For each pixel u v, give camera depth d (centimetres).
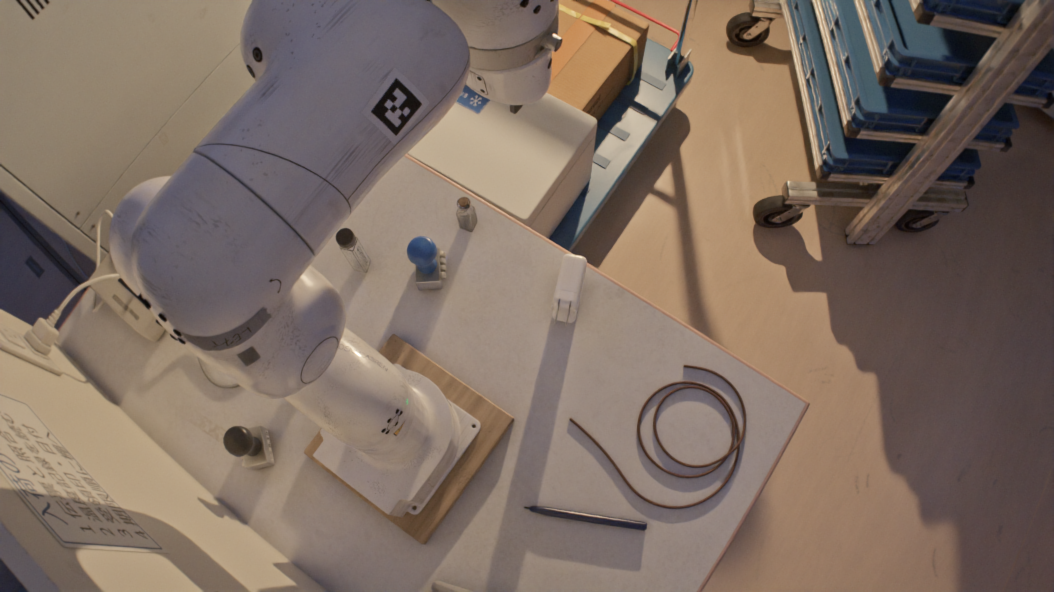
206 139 30.6
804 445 159.8
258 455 80.1
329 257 91.5
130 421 83.1
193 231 28.5
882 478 156.2
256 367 35.3
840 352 167.0
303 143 30.3
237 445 75.2
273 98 30.4
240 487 81.8
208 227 28.6
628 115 171.3
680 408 84.0
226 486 81.8
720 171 184.2
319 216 31.6
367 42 31.4
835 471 157.4
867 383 164.2
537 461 82.3
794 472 157.8
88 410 71.8
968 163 144.3
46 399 62.5
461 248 91.5
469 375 85.9
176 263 28.2
